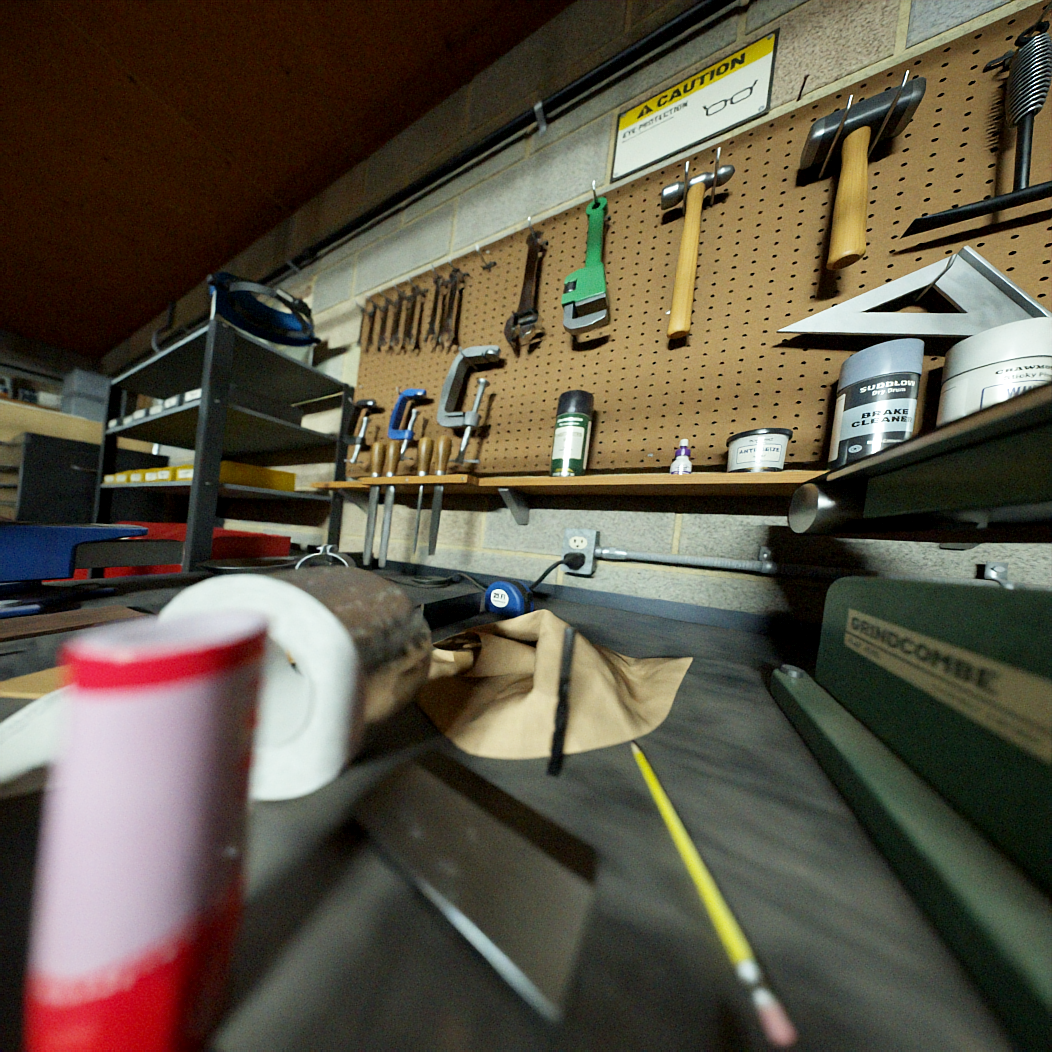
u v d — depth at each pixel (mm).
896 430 312
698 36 507
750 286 440
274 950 85
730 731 199
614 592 529
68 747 53
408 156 819
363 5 634
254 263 1203
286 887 100
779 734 199
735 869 114
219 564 578
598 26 588
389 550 787
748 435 369
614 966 86
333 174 950
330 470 918
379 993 79
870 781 136
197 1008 66
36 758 142
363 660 120
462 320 677
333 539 861
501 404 621
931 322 334
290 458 1020
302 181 976
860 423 329
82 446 957
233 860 70
